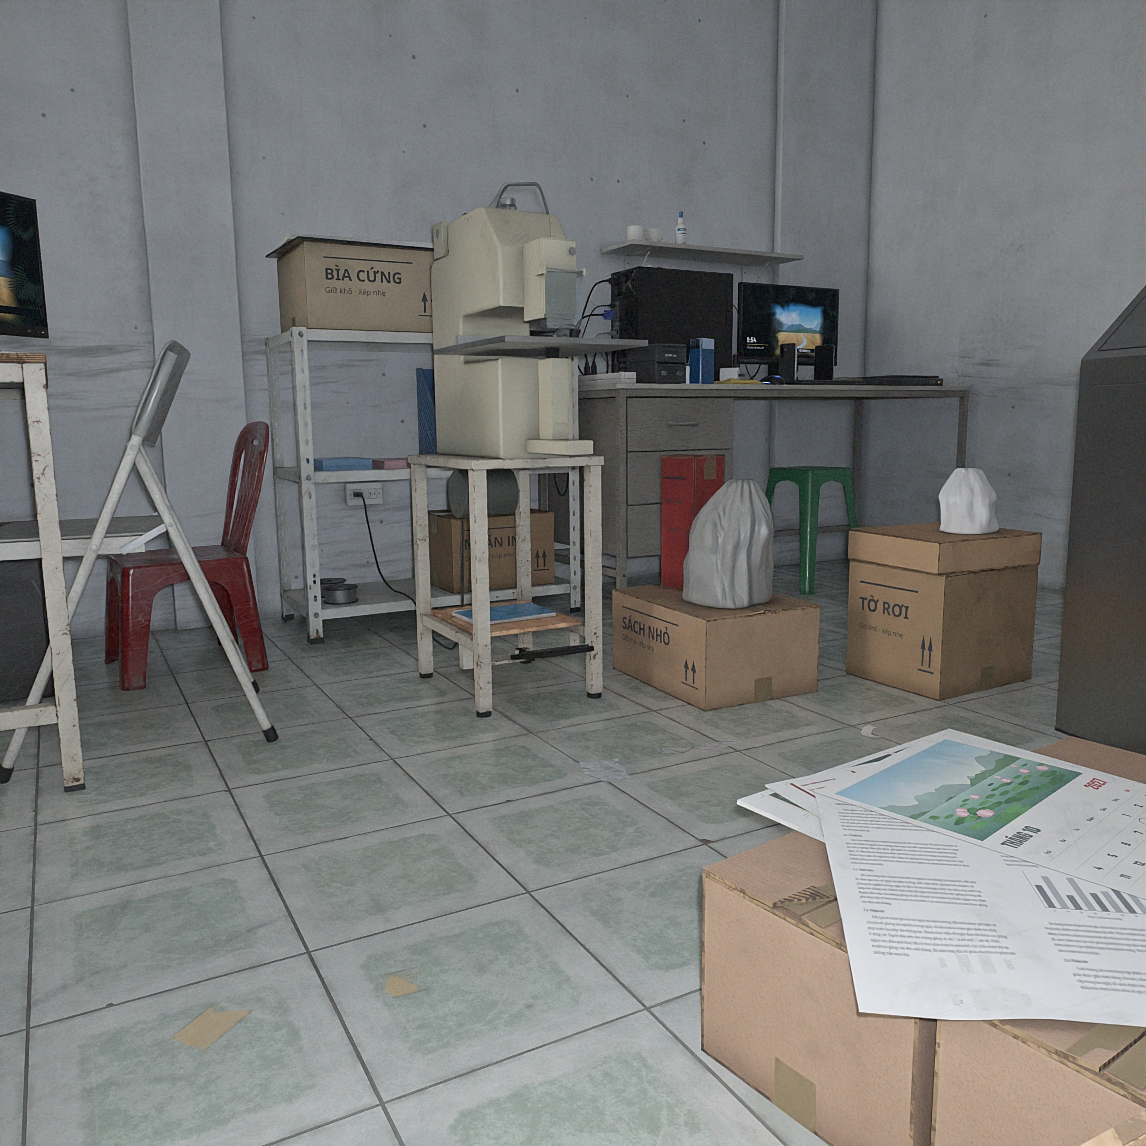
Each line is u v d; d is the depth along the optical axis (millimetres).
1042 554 3526
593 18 3420
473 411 2125
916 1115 771
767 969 886
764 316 3678
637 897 1291
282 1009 1054
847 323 4131
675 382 3088
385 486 3280
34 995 1085
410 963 1140
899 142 3942
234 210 2935
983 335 3668
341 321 2708
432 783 1705
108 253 2787
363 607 2837
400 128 3144
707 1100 906
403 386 3264
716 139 3735
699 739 1921
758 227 3887
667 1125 874
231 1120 887
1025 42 3413
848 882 896
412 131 3164
